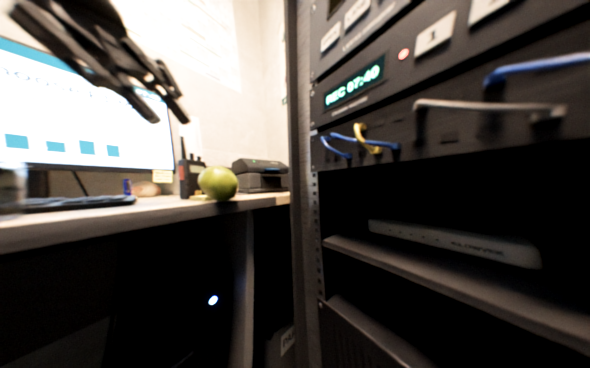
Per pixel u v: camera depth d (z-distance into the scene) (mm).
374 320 316
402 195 582
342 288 388
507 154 240
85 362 726
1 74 517
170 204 319
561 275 271
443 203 519
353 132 284
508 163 452
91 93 587
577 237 413
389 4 256
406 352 273
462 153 202
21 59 533
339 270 506
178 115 317
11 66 525
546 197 427
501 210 460
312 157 355
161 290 425
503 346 305
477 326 332
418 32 231
